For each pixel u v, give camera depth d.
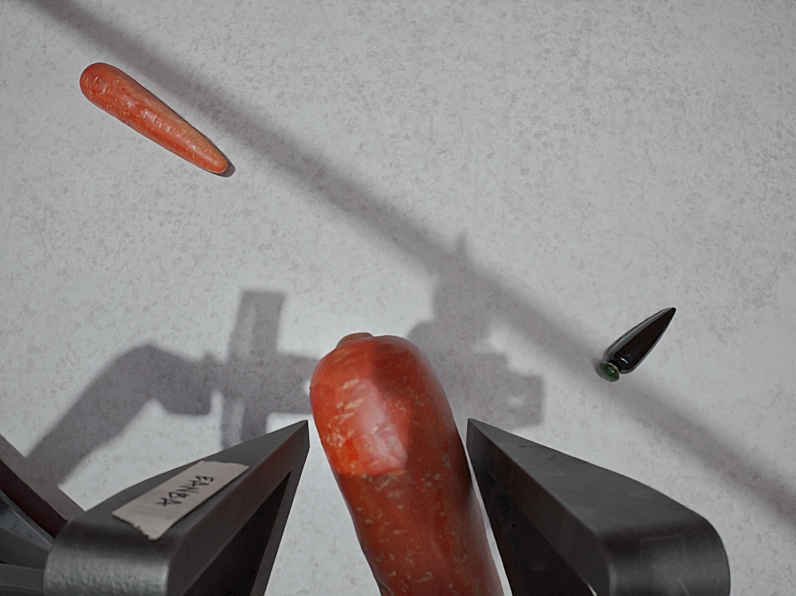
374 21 0.416
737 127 0.398
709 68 0.406
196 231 0.395
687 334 0.377
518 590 0.099
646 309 0.380
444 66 0.409
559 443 0.369
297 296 0.387
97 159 0.405
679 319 0.379
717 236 0.387
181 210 0.398
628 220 0.390
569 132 0.400
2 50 0.423
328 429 0.124
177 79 0.413
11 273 0.395
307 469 0.370
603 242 0.388
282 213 0.396
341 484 0.124
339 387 0.122
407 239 0.391
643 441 0.368
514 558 0.101
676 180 0.393
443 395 0.131
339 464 0.122
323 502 0.367
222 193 0.399
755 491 0.361
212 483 0.086
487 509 0.121
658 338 0.359
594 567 0.067
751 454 0.364
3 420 0.379
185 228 0.396
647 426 0.369
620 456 0.367
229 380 0.380
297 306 0.386
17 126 0.412
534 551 0.103
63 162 0.406
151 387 0.380
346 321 0.384
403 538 0.115
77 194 0.402
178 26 0.420
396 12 0.417
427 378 0.128
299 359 0.381
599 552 0.065
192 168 0.402
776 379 0.371
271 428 0.375
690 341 0.377
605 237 0.388
